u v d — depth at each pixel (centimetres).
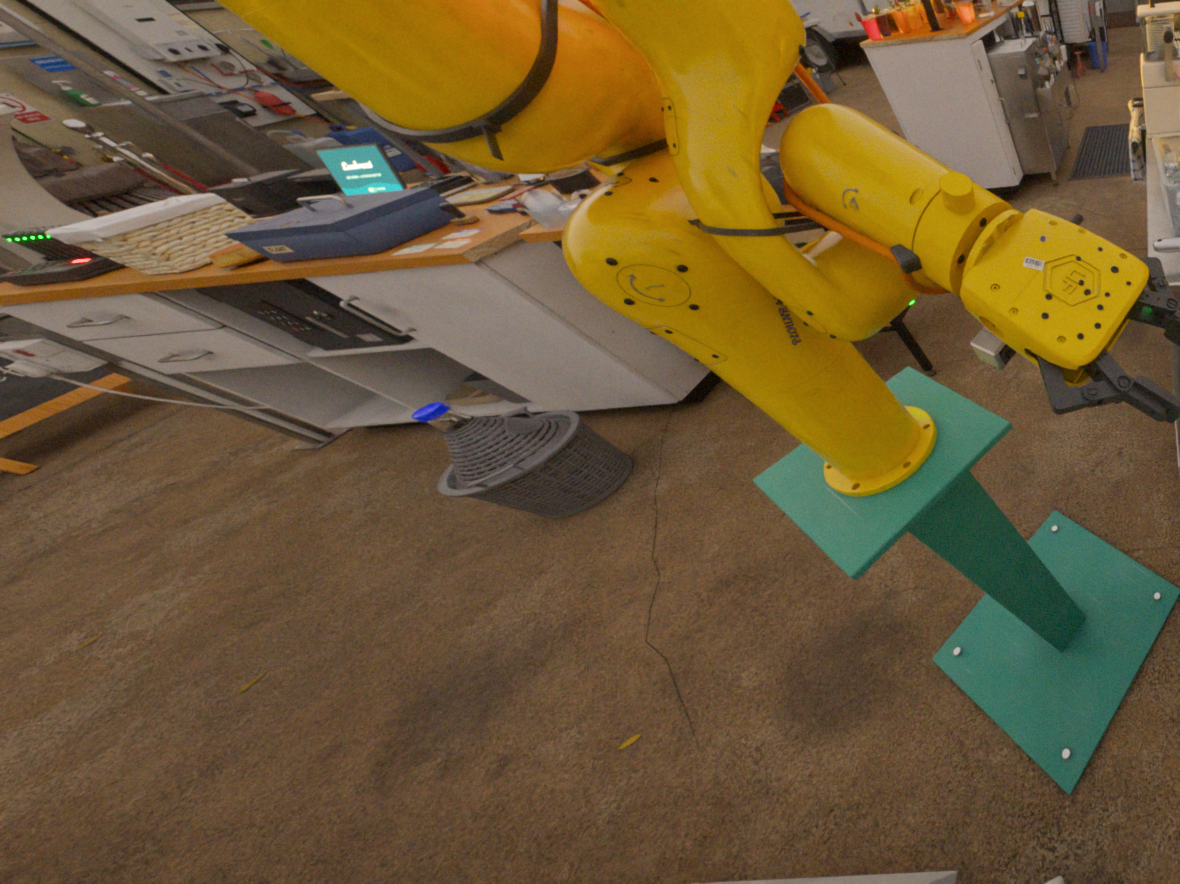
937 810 91.0
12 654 129.6
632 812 94.4
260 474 173.6
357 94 20.3
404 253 124.4
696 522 143.4
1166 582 118.0
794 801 93.7
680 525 143.1
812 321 31.1
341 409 182.0
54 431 203.0
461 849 92.4
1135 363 180.2
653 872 87.8
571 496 145.1
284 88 437.6
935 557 129.0
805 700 106.4
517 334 144.8
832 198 26.6
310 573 141.0
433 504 156.7
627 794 96.6
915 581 124.5
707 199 24.6
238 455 182.3
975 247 26.5
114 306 130.9
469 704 111.2
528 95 22.3
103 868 94.6
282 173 160.3
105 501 169.8
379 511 156.4
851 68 719.9
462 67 20.8
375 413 180.9
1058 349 26.3
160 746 110.0
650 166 30.1
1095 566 122.4
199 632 130.0
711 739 102.4
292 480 170.1
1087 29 568.0
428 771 102.2
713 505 147.5
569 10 25.5
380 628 126.7
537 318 140.4
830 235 31.3
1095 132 391.3
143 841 97.2
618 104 26.8
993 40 305.0
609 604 126.6
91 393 197.0
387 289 130.4
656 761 100.3
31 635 133.3
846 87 615.4
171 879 92.5
